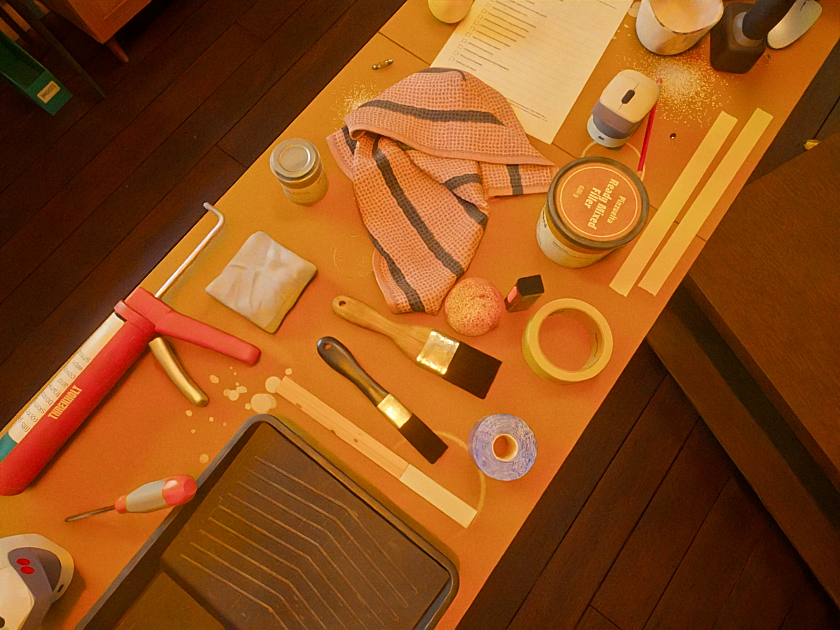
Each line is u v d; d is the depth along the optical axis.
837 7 0.697
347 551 0.473
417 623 0.463
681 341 1.164
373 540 0.472
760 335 0.881
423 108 0.626
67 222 1.407
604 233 0.510
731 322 0.887
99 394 0.523
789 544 1.204
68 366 0.513
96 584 0.507
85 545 0.517
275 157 0.559
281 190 0.621
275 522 0.482
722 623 1.160
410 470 0.533
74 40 1.563
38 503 0.527
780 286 0.904
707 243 0.925
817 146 0.978
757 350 0.874
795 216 0.940
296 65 1.545
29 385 1.291
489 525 0.524
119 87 1.521
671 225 0.612
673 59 0.673
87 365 0.508
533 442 0.496
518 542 1.202
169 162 1.457
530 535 1.206
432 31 0.683
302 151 0.564
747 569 1.189
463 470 0.537
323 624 0.467
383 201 0.606
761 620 1.162
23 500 0.527
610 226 0.512
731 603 1.170
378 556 0.470
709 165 0.633
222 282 0.566
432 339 0.557
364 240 0.604
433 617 0.444
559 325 0.579
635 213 0.516
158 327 0.539
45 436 0.497
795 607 1.169
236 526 0.486
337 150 0.624
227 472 0.493
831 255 0.920
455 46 0.676
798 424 0.853
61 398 0.500
